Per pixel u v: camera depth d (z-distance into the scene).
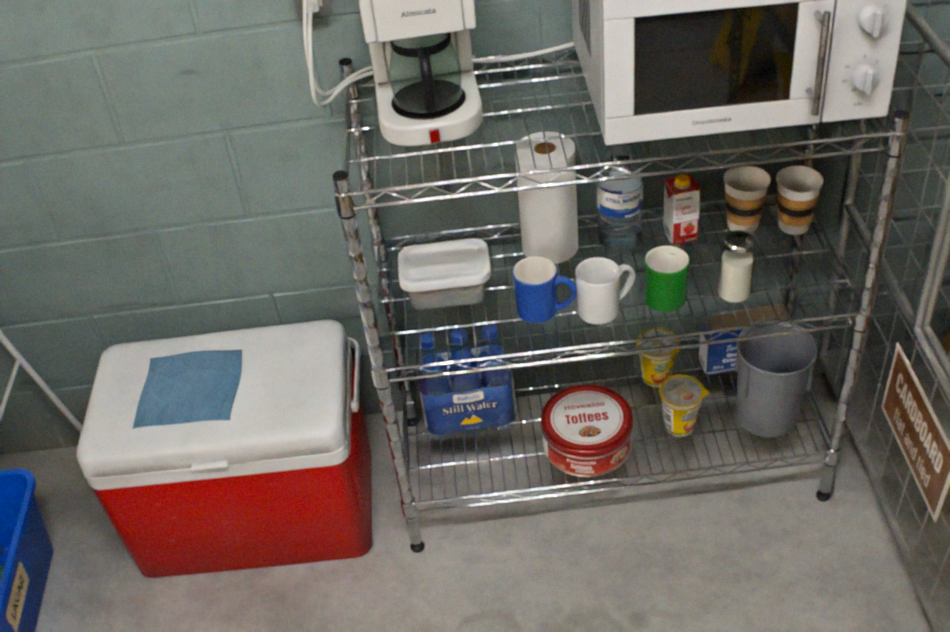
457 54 1.776
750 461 2.144
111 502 2.054
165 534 2.135
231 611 2.164
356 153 2.010
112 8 1.817
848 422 2.318
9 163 2.007
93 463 1.976
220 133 2.008
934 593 1.969
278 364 2.121
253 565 2.230
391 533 2.284
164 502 2.065
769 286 2.380
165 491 2.043
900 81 2.047
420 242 2.219
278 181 2.090
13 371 2.208
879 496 2.163
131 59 1.885
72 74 1.893
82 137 1.982
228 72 1.921
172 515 2.095
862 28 1.535
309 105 1.982
